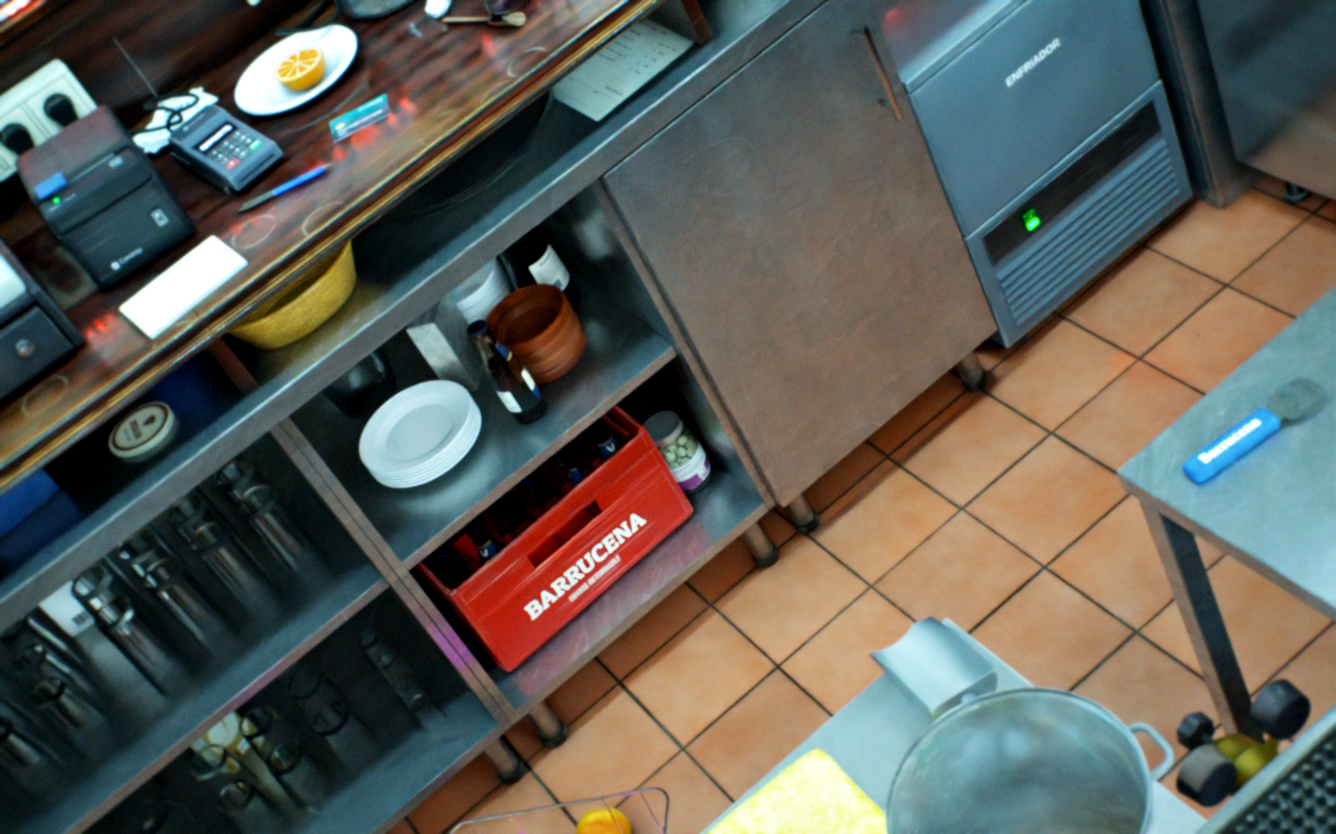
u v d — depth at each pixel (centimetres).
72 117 269.6
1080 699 149.8
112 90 278.0
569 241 298.0
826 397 303.1
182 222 250.8
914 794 152.8
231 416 249.4
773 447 301.5
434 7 267.3
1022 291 322.2
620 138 260.9
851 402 306.6
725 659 309.4
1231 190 335.1
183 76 282.6
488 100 248.2
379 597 329.2
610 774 302.4
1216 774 173.9
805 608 310.2
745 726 298.3
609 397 285.0
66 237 244.8
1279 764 138.6
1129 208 327.9
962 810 157.5
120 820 316.4
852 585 309.6
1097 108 313.8
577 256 300.4
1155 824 146.1
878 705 180.7
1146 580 287.9
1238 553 178.3
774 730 295.6
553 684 300.4
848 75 277.9
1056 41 302.5
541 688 299.5
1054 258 323.4
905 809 151.5
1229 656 204.7
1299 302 314.6
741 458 301.6
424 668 312.8
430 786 295.5
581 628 305.0
